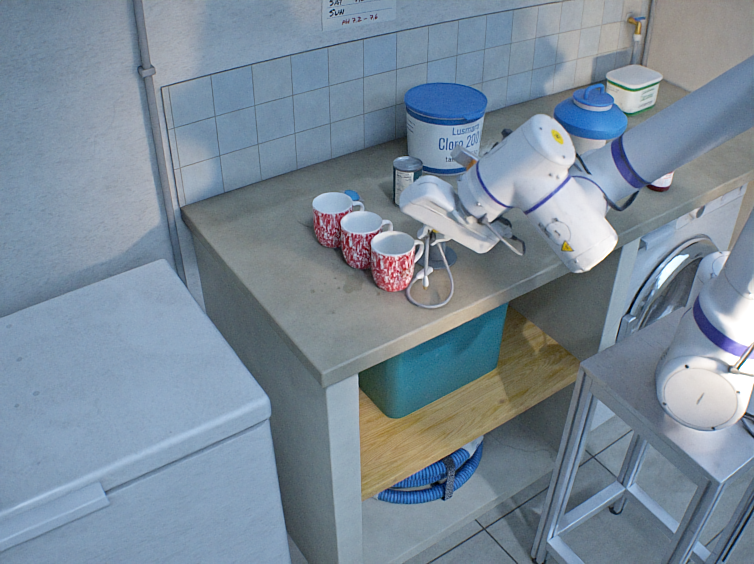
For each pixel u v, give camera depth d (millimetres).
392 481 1660
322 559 1790
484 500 2048
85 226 1582
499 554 1955
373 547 1922
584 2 2130
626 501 2023
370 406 1834
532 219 1201
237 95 1636
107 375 1315
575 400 1550
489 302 1442
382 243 1457
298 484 1718
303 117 1771
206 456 1266
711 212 2039
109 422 1222
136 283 1542
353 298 1426
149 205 1654
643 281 2002
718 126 1086
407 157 1683
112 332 1413
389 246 1467
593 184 1221
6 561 1108
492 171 1191
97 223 1596
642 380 1452
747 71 1032
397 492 2025
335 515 1561
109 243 1640
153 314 1460
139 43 1423
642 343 1543
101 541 1217
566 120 1731
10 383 1289
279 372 1531
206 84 1577
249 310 1562
